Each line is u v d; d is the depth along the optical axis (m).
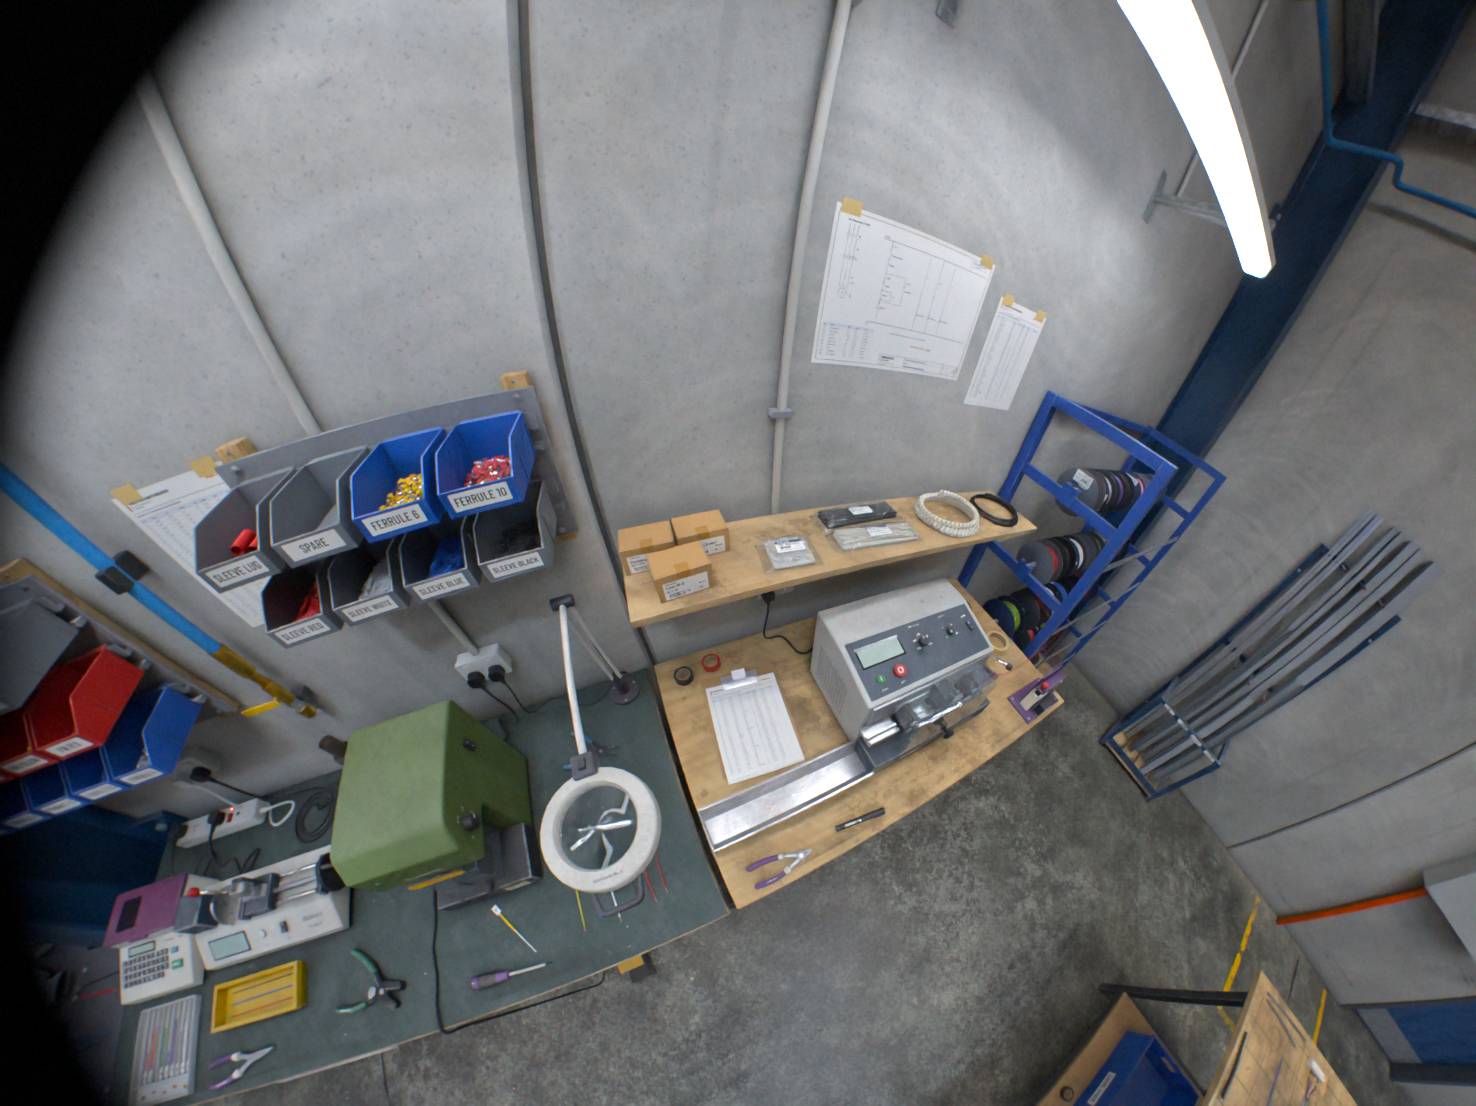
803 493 0.887
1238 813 1.845
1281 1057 0.519
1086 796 2.026
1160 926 1.527
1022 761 2.102
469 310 0.273
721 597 0.644
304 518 0.204
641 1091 0.714
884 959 1.272
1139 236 0.705
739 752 0.897
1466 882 0.654
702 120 0.260
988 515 1.095
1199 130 0.274
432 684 0.568
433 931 0.389
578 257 0.315
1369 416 0.912
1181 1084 0.792
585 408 0.473
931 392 0.852
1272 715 1.612
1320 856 1.387
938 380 0.833
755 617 1.125
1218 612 1.792
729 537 0.758
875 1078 0.940
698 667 1.030
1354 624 1.182
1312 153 0.557
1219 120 0.239
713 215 0.368
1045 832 1.822
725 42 0.192
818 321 0.585
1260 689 1.557
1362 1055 0.891
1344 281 0.775
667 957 1.068
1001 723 1.169
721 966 1.107
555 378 0.414
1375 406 0.877
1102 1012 1.112
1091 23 0.252
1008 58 0.297
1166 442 1.552
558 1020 0.772
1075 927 1.487
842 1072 0.936
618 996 0.911
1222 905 1.641
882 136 0.365
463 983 0.363
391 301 0.200
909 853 1.615
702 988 1.031
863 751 0.922
